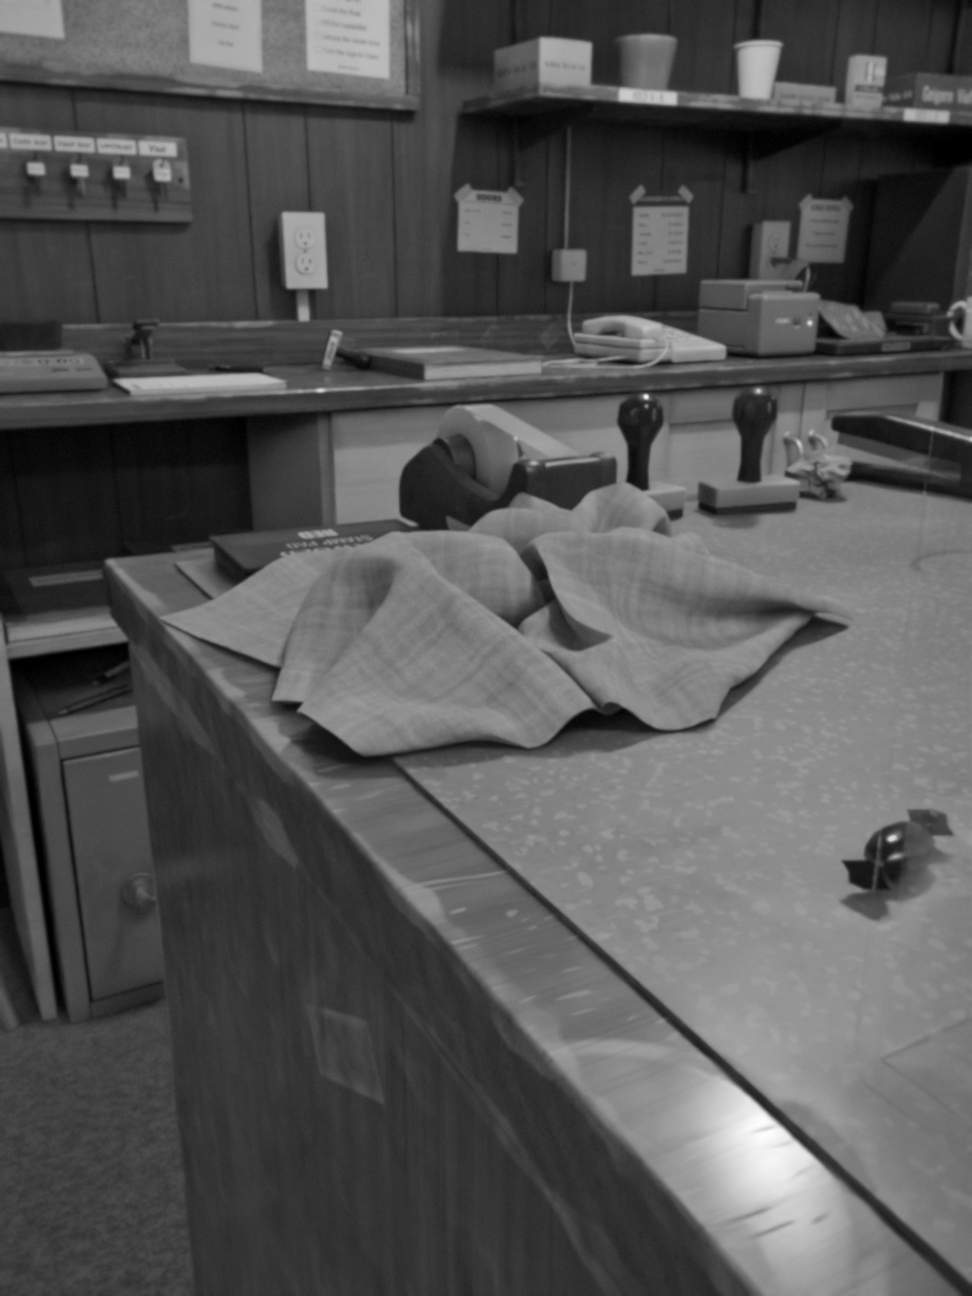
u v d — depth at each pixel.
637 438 0.683
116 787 1.611
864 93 2.146
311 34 1.806
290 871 0.384
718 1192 0.201
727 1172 0.205
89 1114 1.517
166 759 0.547
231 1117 0.538
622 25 2.064
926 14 2.375
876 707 0.411
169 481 1.913
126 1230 1.339
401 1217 0.334
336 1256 0.406
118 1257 1.304
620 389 1.810
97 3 1.659
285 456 1.785
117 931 1.676
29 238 1.713
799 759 0.368
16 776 1.576
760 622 0.488
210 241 1.835
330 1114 0.385
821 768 0.361
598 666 0.395
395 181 1.949
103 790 1.604
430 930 0.280
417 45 1.882
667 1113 0.219
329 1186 0.400
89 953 1.666
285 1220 0.469
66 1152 1.455
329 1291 0.422
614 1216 0.219
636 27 2.078
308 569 0.539
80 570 1.799
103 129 1.719
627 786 0.349
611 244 2.181
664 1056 0.234
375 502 1.689
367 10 1.835
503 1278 0.272
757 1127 0.216
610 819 0.328
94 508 1.869
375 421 1.653
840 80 2.322
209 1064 0.568
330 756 0.374
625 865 0.303
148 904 1.632
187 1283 1.271
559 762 0.365
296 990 0.400
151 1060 1.617
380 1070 0.331
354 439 1.645
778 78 2.251
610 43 2.063
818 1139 0.210
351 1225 0.383
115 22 1.676
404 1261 0.338
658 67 1.939
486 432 0.638
